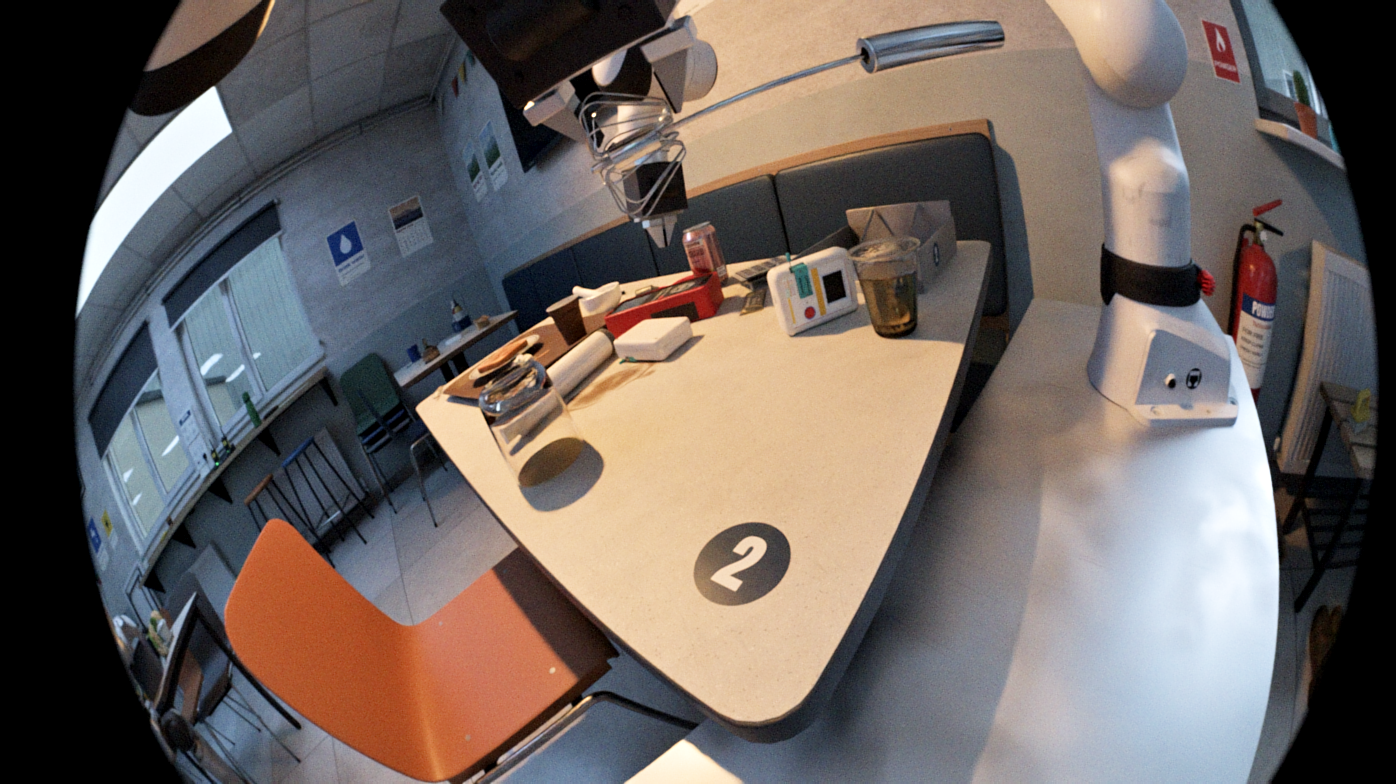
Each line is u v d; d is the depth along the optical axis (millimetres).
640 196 564
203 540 1030
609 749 745
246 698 687
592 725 809
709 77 476
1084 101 534
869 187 968
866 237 662
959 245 573
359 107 1777
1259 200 243
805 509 241
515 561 741
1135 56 120
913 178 882
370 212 2211
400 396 2439
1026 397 371
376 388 2367
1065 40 482
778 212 1184
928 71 748
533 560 291
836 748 183
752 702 150
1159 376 247
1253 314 313
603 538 274
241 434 1466
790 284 439
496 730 416
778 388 376
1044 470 287
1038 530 246
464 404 726
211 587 979
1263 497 109
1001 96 670
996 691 170
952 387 289
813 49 886
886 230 630
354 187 2057
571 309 746
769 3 865
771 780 177
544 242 2227
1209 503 157
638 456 354
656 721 796
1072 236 718
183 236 765
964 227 854
